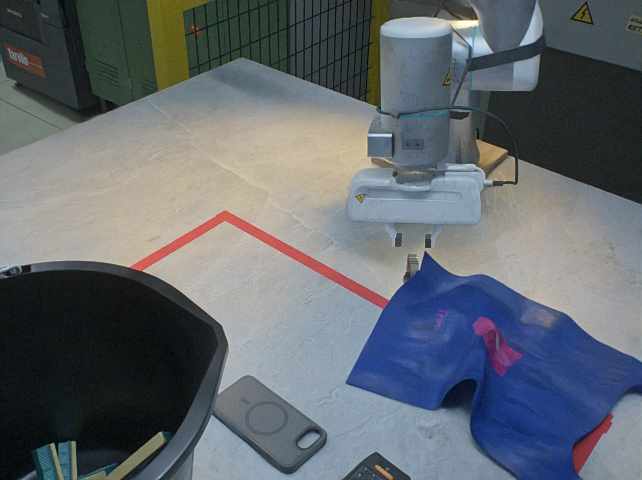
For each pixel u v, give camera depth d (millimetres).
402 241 1233
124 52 3048
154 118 1585
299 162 1442
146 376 782
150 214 1285
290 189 1360
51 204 1305
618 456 883
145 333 751
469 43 1011
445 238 1242
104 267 742
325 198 1337
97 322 768
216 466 861
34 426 815
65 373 799
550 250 1220
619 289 1140
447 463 870
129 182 1370
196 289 1122
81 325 771
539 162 2535
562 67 2320
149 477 541
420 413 931
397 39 941
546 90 2391
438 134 997
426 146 997
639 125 2254
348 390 961
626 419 929
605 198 1354
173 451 561
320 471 858
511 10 963
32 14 3274
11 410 789
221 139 1513
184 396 728
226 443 888
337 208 1311
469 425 917
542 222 1286
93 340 780
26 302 746
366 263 1182
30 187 1350
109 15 2991
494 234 1254
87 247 1204
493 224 1279
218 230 1250
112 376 802
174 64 1941
